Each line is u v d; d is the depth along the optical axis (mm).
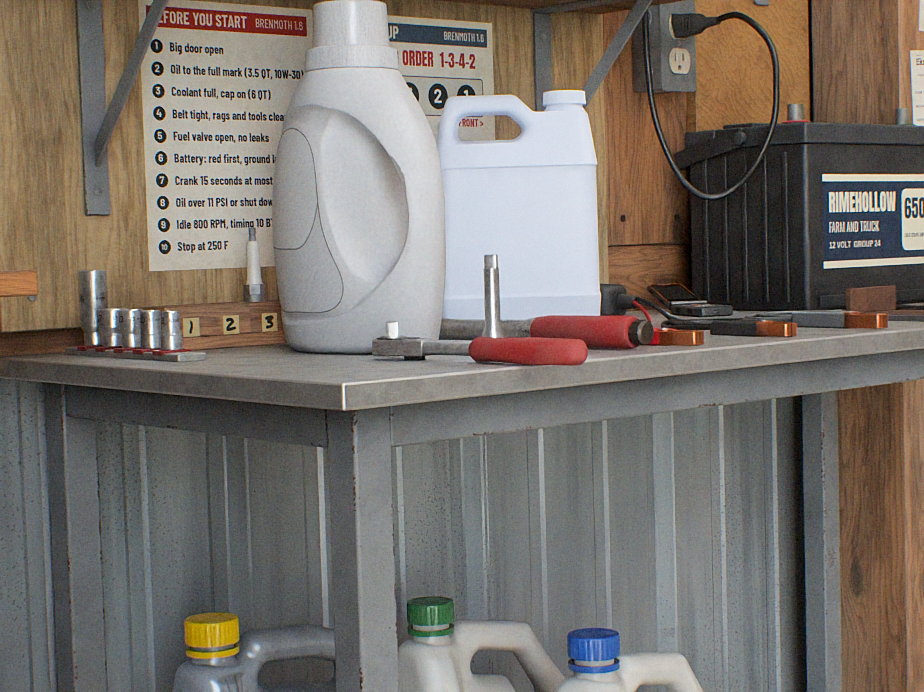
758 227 1886
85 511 1471
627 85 1980
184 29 1583
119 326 1414
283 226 1406
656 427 2106
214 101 1606
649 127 2005
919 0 2102
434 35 1773
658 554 2116
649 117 2005
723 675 2179
